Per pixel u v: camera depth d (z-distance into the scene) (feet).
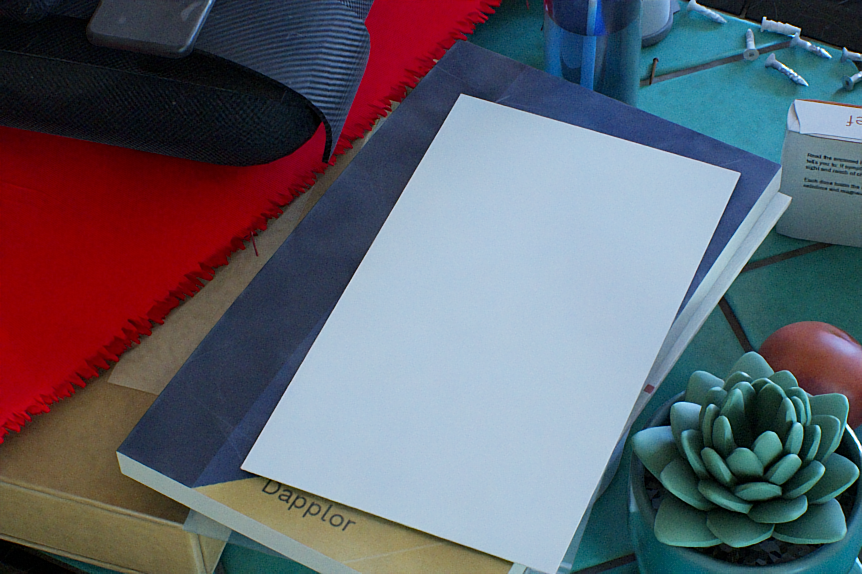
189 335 2.665
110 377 2.628
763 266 2.922
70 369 2.603
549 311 2.541
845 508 2.478
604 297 2.551
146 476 2.450
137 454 2.443
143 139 2.737
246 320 2.549
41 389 2.581
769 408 2.398
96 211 2.765
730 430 2.360
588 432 2.429
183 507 2.507
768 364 2.658
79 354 2.617
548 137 2.717
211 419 2.465
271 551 2.662
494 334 2.521
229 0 2.705
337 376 2.490
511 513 2.363
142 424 2.467
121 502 2.514
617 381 2.473
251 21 2.690
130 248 2.721
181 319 2.681
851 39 3.180
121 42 2.653
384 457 2.416
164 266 2.701
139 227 2.745
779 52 3.173
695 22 3.217
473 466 2.404
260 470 2.410
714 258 2.588
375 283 2.576
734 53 3.177
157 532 2.521
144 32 2.657
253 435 2.449
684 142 2.720
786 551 2.436
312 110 2.724
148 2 2.691
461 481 2.392
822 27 3.195
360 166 2.700
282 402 2.468
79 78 2.711
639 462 2.463
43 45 2.719
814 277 2.905
